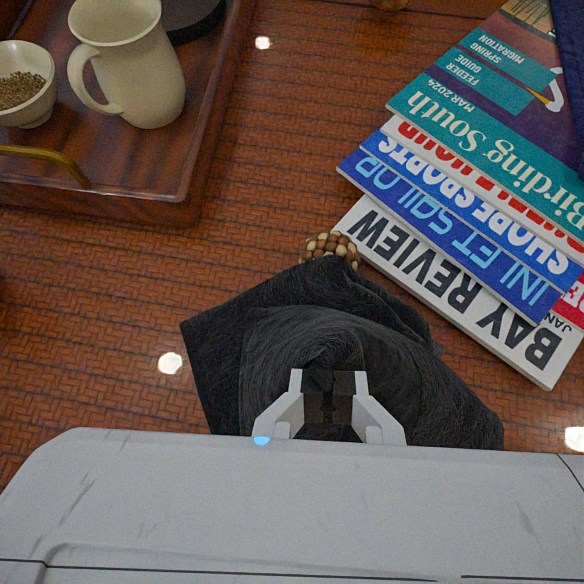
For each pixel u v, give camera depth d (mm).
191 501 107
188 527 101
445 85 344
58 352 299
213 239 332
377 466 114
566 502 102
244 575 92
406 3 396
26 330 305
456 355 296
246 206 344
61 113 363
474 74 348
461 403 227
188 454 120
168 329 305
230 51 356
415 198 315
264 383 214
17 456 273
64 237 334
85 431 131
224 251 328
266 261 325
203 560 96
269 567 94
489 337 283
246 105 385
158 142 351
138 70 299
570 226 293
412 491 106
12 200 325
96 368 294
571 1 374
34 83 348
